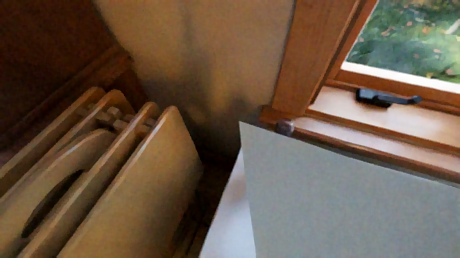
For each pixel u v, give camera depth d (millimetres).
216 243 326
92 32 494
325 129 507
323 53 369
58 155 312
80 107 418
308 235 50
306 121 523
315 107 521
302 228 55
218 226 341
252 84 521
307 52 379
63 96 465
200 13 412
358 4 305
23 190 275
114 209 318
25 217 285
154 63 599
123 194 329
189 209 921
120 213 334
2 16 340
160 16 454
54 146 351
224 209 357
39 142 362
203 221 857
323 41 351
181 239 752
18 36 367
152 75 652
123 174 320
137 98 687
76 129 374
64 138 361
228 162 983
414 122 489
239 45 440
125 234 362
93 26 492
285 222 74
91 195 327
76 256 271
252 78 505
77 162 339
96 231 294
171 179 477
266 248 131
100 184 339
